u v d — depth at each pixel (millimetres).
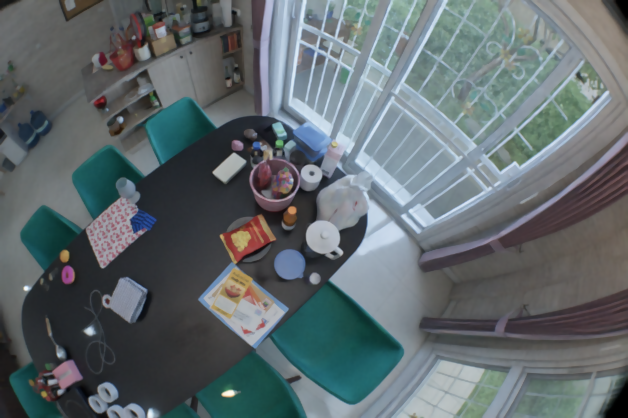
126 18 3597
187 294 869
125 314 720
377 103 1364
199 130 1439
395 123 1369
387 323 1589
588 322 257
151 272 879
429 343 1462
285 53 1711
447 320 1299
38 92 1516
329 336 1124
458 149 1108
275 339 1060
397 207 1964
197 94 2009
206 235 991
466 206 1423
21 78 1103
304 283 959
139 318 780
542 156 750
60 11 996
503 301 1092
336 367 963
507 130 824
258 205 1085
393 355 786
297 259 919
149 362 701
